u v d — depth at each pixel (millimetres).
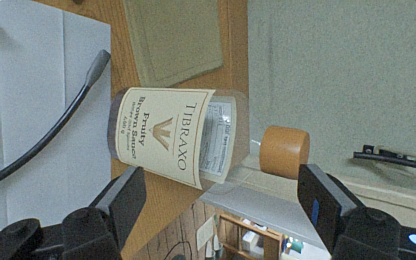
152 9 265
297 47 423
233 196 1063
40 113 188
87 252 57
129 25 244
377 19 345
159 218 319
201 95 171
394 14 332
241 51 454
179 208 353
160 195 315
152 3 264
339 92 403
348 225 68
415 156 334
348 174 432
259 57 471
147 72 269
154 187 304
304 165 109
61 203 210
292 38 423
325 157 449
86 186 227
